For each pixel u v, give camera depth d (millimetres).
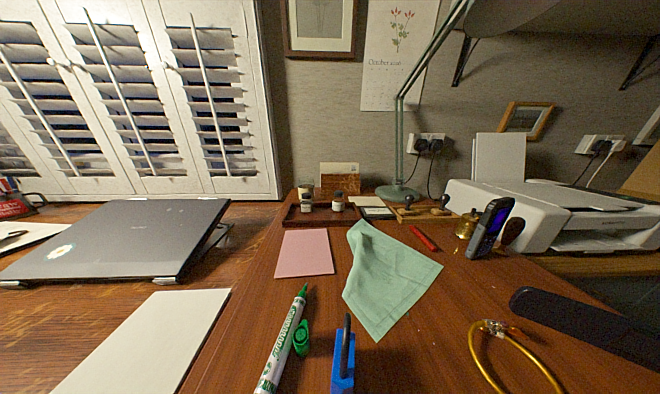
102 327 263
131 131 602
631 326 161
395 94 631
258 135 635
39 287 330
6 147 619
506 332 194
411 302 227
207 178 697
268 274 272
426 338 187
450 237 375
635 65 623
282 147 699
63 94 583
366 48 571
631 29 555
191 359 216
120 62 550
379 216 442
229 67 611
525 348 179
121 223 419
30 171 648
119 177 680
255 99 586
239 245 460
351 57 567
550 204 410
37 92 570
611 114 697
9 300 304
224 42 529
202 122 616
